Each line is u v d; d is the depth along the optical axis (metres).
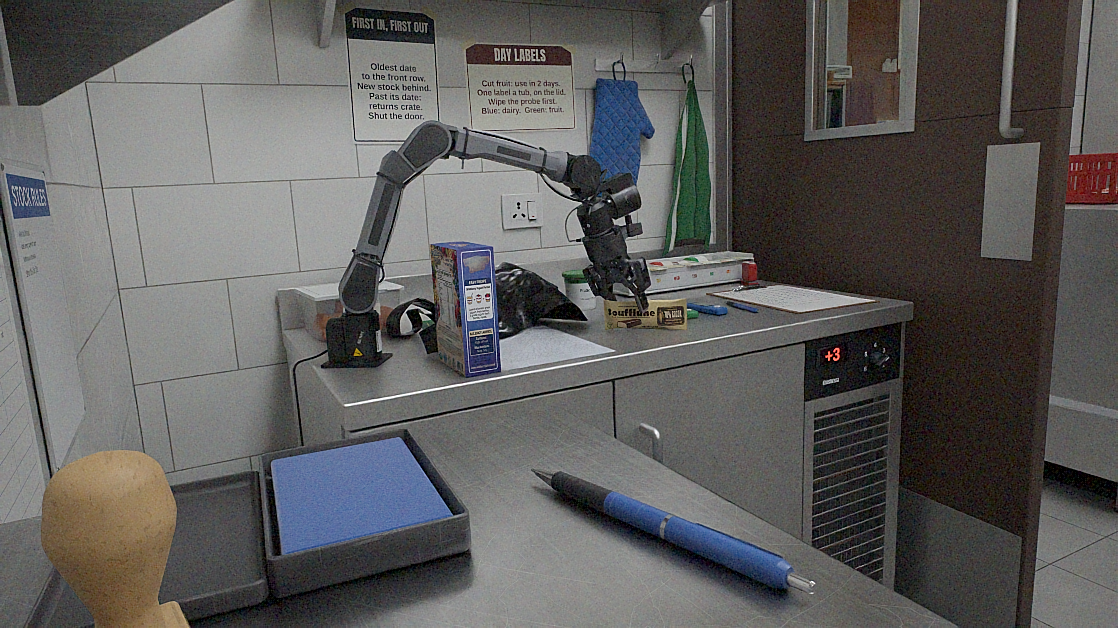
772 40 1.905
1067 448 2.455
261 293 1.568
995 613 1.523
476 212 1.769
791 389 1.426
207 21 1.449
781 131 1.915
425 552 0.266
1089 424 2.385
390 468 0.323
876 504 1.680
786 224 1.940
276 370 1.605
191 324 1.513
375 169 1.643
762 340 1.356
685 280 1.831
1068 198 2.530
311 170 1.580
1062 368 2.437
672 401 1.292
